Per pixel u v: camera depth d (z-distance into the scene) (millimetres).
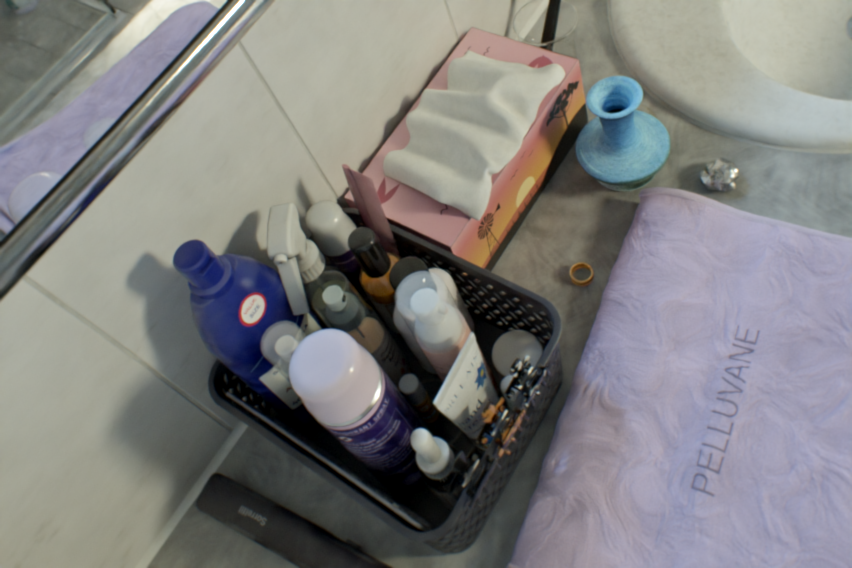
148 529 719
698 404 668
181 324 661
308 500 720
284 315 654
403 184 756
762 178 776
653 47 869
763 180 775
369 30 722
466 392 608
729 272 721
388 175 762
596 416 670
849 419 641
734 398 663
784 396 659
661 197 757
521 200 792
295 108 679
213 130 616
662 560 620
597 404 676
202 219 639
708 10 877
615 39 905
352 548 662
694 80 834
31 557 626
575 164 834
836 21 992
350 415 557
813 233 726
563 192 819
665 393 674
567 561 619
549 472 661
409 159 748
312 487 725
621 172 771
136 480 685
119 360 623
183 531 734
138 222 590
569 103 803
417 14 771
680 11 886
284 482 733
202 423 726
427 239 725
